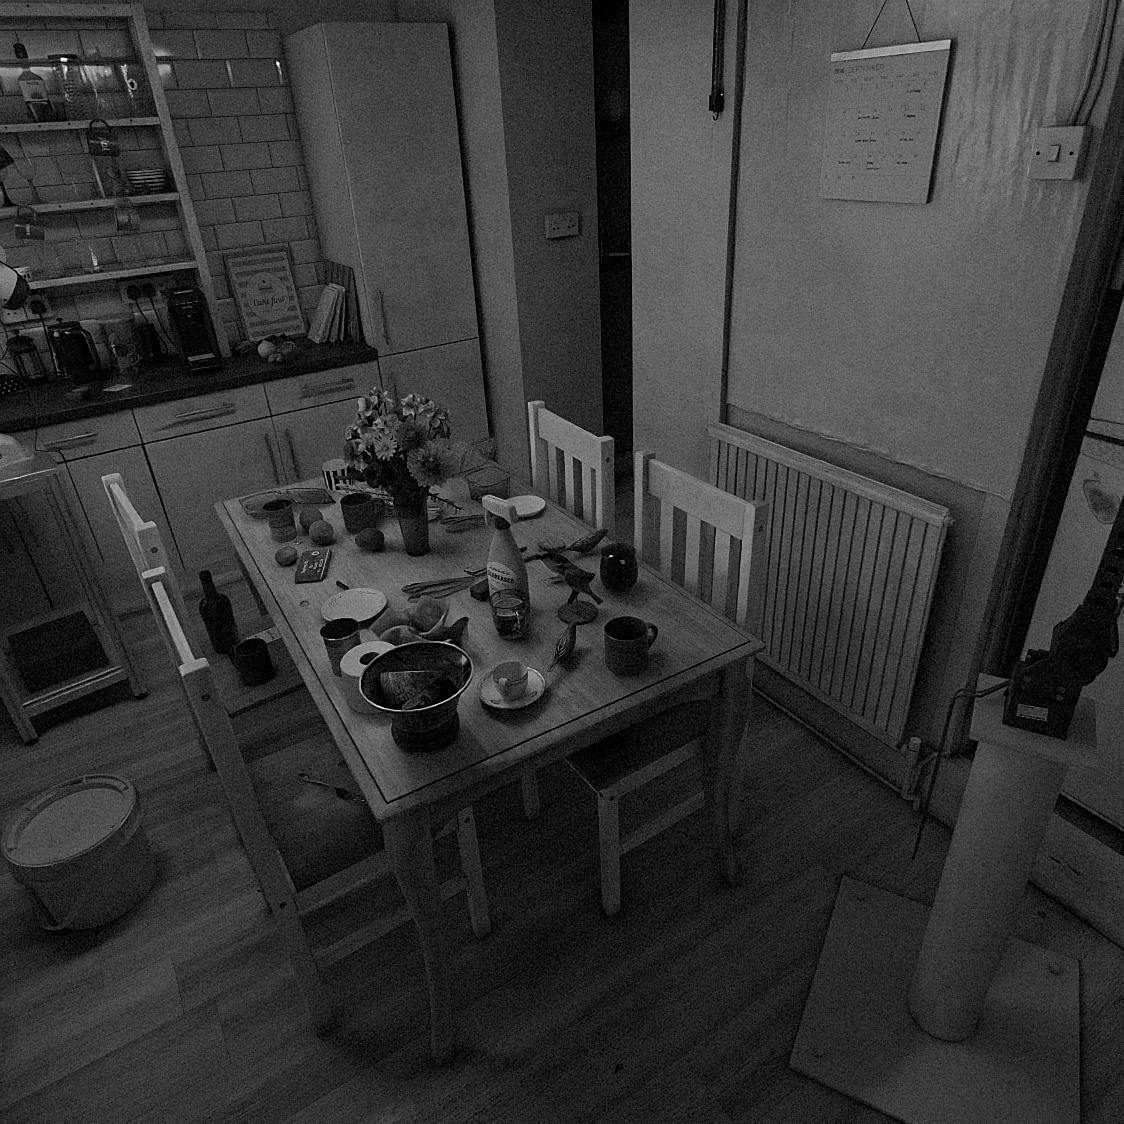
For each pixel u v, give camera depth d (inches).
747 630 70.53
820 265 76.52
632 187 94.87
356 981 71.98
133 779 96.34
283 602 74.20
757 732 98.07
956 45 59.91
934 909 60.84
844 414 79.56
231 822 89.50
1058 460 68.06
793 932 74.05
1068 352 61.60
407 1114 61.99
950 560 74.69
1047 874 75.39
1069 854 72.63
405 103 120.22
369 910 78.49
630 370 160.48
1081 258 58.31
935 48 60.79
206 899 80.57
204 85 123.17
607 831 70.62
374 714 59.33
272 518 83.56
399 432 72.81
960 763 80.97
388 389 136.72
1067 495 66.49
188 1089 64.42
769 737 97.18
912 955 70.76
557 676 62.25
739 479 90.27
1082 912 73.23
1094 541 65.63
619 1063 64.57
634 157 92.95
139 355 132.86
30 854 74.82
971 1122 58.91
